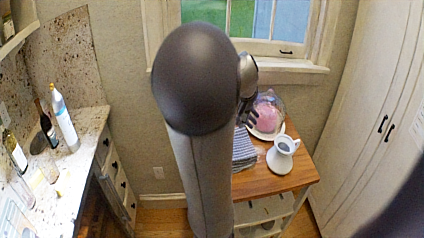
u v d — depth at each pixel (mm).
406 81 463
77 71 758
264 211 850
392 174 559
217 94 148
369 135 754
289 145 707
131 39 761
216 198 252
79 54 717
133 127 1022
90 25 674
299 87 1030
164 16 735
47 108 745
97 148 792
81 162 626
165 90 149
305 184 678
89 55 734
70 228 436
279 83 978
